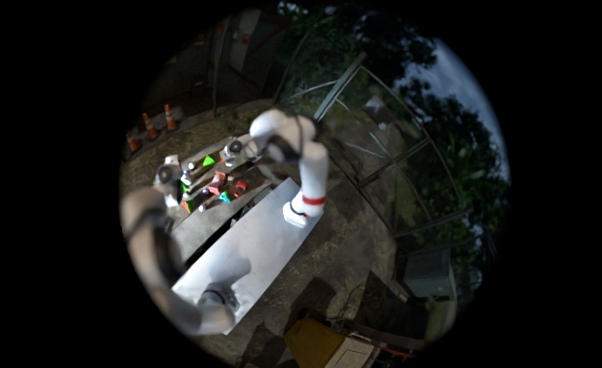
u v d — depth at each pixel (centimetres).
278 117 39.7
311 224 96.6
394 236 276.7
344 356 47.0
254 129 44.1
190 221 55.7
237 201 77.3
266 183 93.7
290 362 73.2
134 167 71.6
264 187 91.6
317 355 52.7
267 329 93.0
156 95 96.0
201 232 57.3
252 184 87.7
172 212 50.4
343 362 43.3
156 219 15.4
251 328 85.8
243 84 249.5
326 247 183.9
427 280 157.3
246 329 82.4
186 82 137.4
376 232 255.1
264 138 46.2
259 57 185.5
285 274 139.1
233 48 208.9
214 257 54.9
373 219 267.4
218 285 47.1
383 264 226.6
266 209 84.3
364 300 169.1
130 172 65.6
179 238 47.9
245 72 222.1
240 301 50.3
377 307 172.4
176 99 137.1
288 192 98.6
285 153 37.2
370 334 105.3
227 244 62.2
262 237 75.0
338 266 178.6
